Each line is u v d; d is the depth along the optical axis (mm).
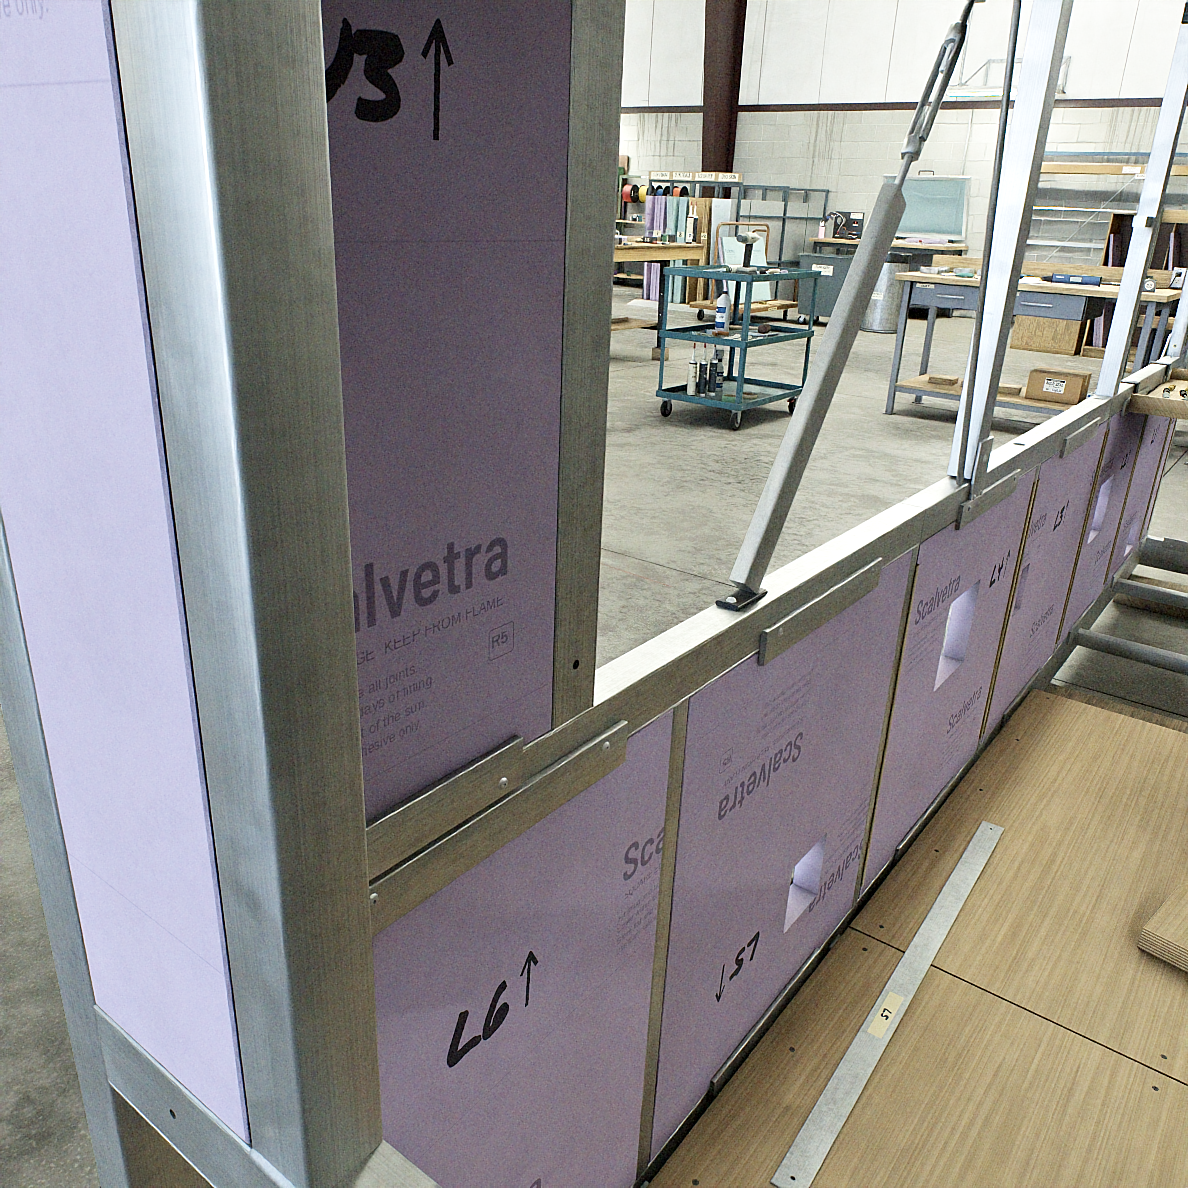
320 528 299
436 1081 723
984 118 11758
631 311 11515
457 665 620
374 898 601
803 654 1095
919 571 1370
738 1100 1205
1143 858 1700
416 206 501
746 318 5405
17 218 307
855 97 12745
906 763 1585
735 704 981
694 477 4666
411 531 557
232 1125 405
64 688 386
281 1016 349
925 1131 1175
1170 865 1685
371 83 461
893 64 12347
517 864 735
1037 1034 1323
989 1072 1260
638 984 967
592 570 715
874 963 1434
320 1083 366
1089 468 2222
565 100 568
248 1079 382
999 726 2148
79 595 354
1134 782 1930
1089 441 2139
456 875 666
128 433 302
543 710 710
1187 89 2011
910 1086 1235
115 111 261
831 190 13083
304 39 254
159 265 267
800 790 1204
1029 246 11845
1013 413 6546
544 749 725
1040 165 1339
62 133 278
